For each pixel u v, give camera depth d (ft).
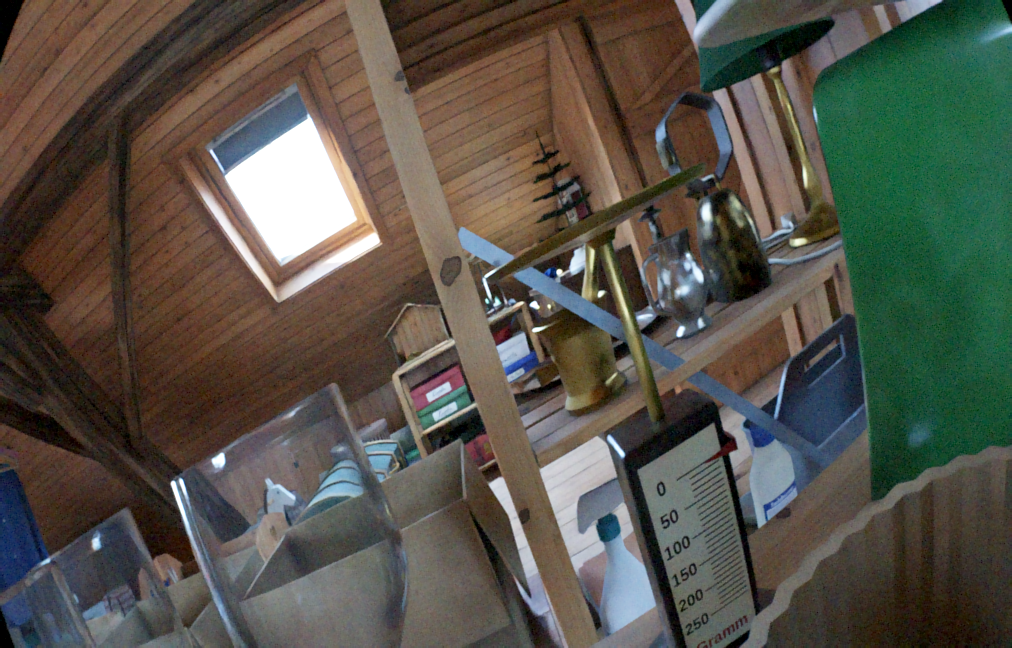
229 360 10.091
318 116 7.763
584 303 1.801
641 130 7.612
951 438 0.434
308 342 11.030
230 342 9.738
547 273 9.372
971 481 0.208
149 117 5.584
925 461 0.489
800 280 1.956
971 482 0.208
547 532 1.803
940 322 0.433
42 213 4.909
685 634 0.535
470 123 8.854
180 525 9.328
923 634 0.241
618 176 7.602
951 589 0.225
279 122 7.517
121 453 7.513
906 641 0.250
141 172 6.067
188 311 8.523
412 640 1.928
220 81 5.942
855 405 2.804
